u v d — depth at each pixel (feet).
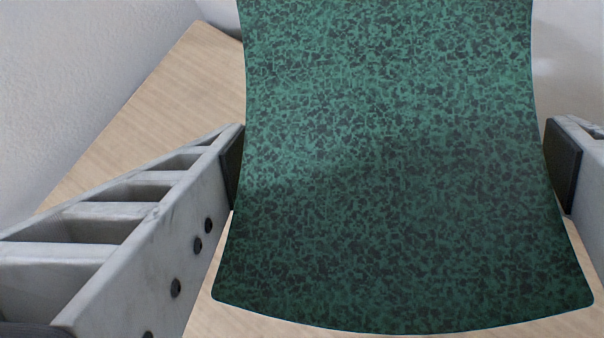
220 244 0.992
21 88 1.008
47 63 1.028
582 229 0.276
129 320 0.206
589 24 0.541
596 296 0.821
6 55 0.945
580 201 0.279
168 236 0.243
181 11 1.277
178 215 0.255
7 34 0.925
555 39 0.593
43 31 0.983
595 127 0.299
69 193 1.112
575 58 0.599
